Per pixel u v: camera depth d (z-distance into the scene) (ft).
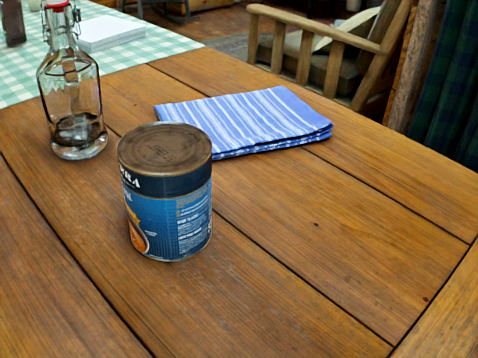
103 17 3.237
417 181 1.767
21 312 1.119
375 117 7.475
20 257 1.288
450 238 1.485
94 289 1.217
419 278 1.322
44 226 1.414
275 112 2.112
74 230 1.409
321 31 5.325
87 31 2.923
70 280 1.235
